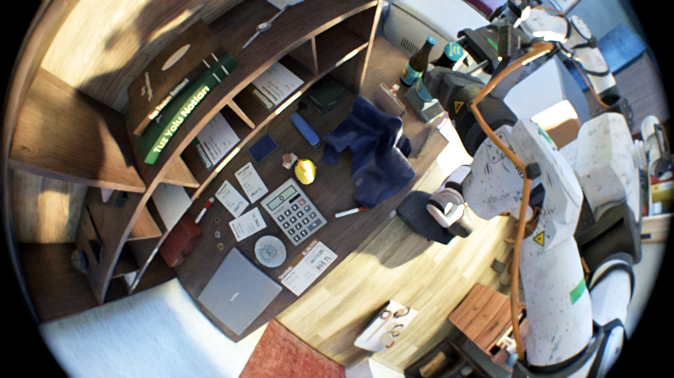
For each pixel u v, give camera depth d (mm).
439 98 271
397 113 639
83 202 203
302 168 560
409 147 614
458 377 692
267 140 663
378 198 597
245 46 258
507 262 1294
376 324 1117
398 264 1309
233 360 443
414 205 1218
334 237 622
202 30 220
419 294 1264
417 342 1174
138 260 314
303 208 615
